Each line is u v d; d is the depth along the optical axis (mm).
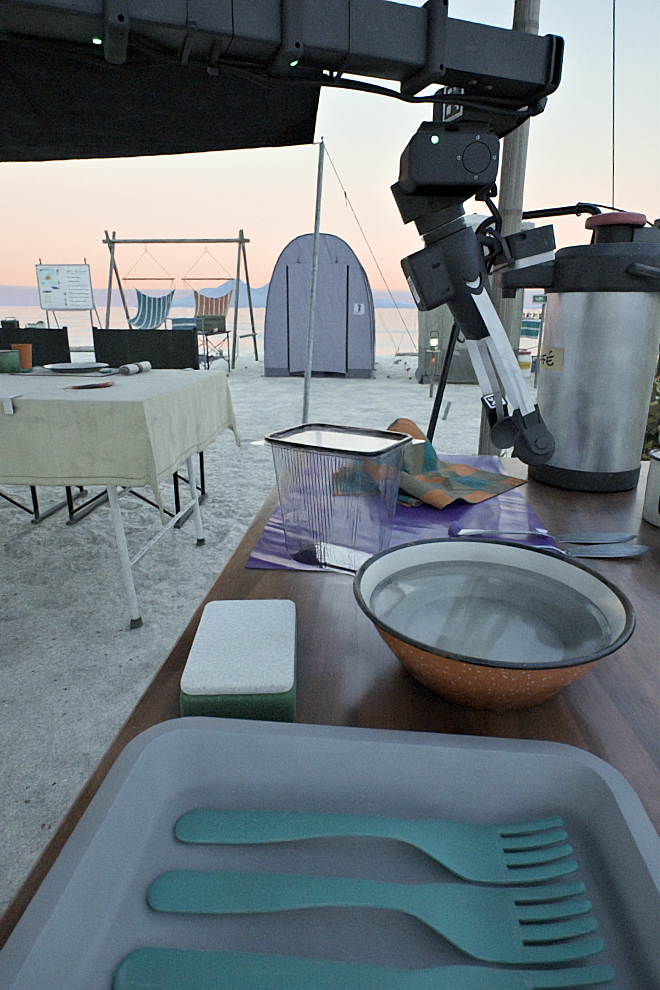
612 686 387
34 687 1528
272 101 3274
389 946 225
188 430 1889
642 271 691
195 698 336
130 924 233
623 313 726
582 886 236
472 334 555
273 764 299
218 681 338
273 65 380
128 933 230
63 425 1571
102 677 1571
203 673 345
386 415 5426
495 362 561
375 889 234
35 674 1582
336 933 230
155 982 209
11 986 188
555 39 423
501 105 473
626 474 790
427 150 456
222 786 299
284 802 291
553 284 770
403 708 365
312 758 297
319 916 236
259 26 353
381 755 294
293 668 353
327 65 396
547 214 1553
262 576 543
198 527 2418
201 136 3543
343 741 296
